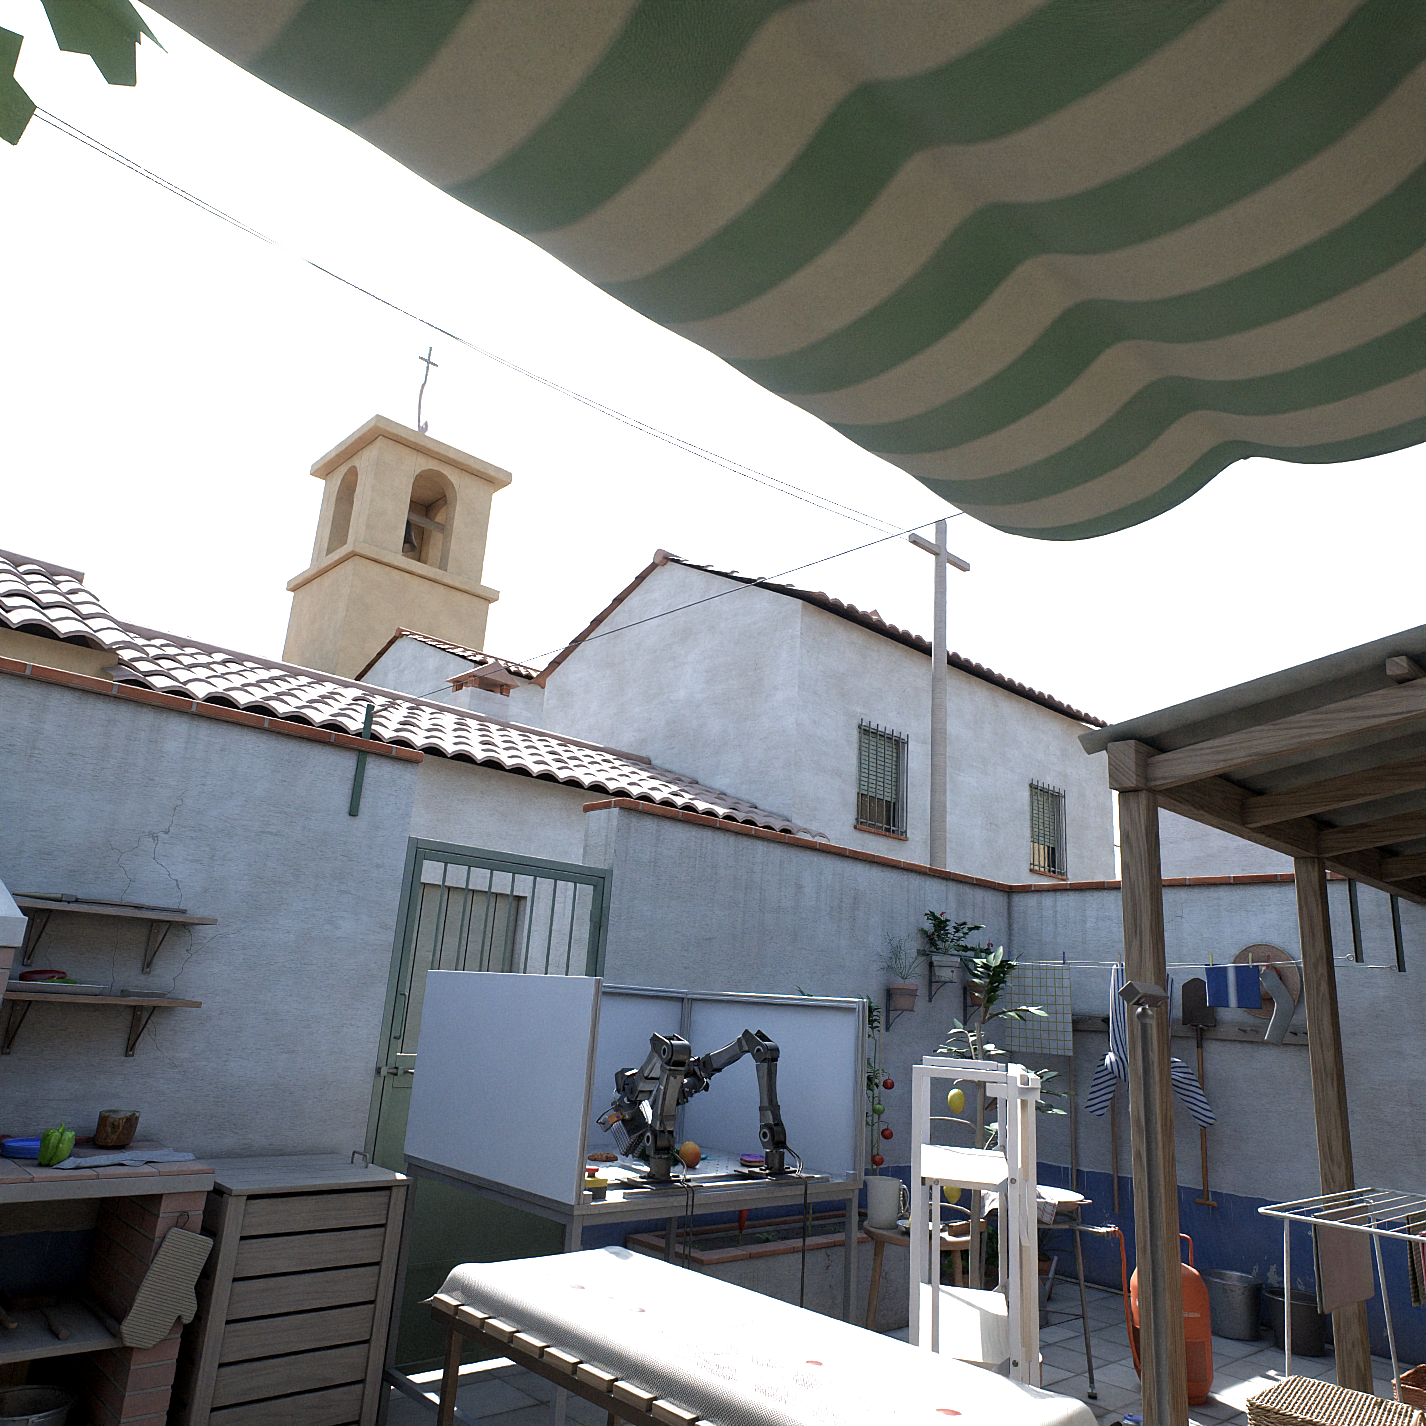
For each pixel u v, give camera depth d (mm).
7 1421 2688
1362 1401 2755
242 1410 2966
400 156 1253
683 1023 4433
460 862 4301
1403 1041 5230
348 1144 3816
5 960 2739
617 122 1121
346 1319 3195
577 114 1112
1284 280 1281
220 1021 3589
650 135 1137
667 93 1096
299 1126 3710
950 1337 2122
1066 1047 6118
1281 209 1176
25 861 3278
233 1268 2996
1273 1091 5599
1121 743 3303
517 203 1269
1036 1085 2055
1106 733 3358
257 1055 3652
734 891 5318
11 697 3321
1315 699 3116
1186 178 1139
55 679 3381
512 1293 2059
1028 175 1176
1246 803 3769
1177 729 3368
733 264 1317
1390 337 1377
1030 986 6365
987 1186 2063
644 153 1158
